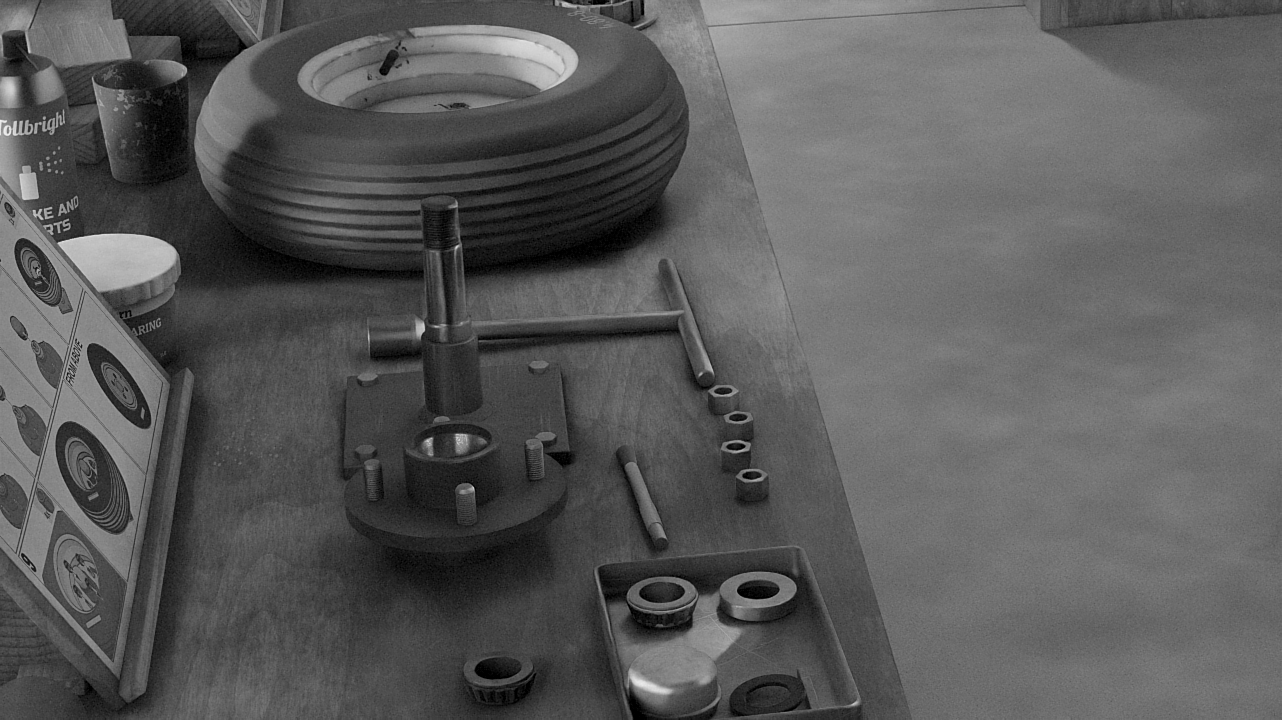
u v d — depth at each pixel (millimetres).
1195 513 3851
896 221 4806
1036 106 5265
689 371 2198
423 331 2236
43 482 1870
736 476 2007
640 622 1850
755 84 5439
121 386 2091
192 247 2464
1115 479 3948
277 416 2160
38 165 2320
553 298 2333
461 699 1787
